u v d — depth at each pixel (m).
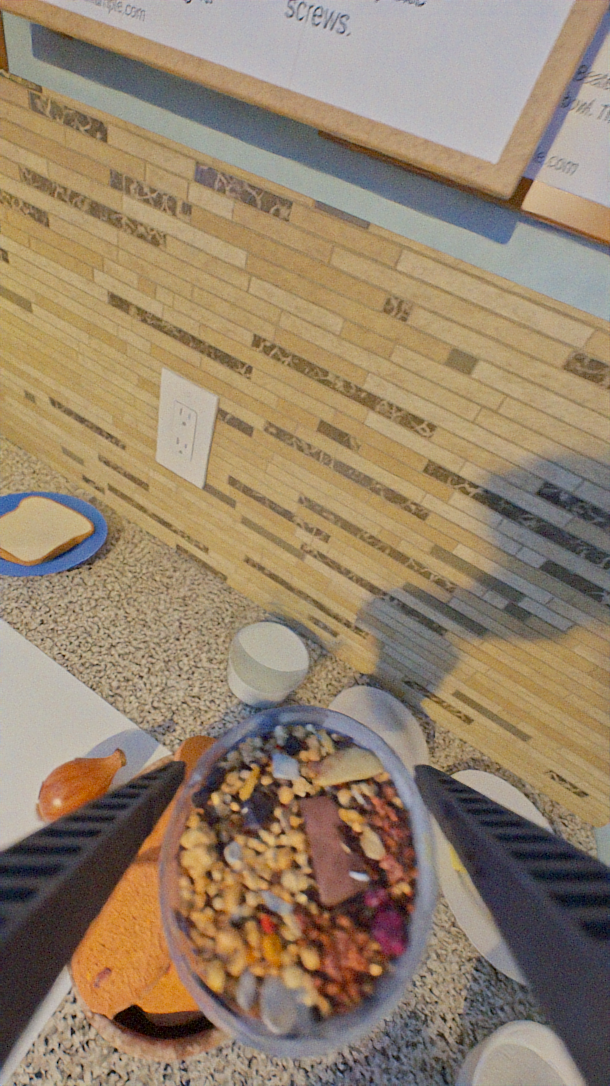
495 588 0.377
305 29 0.221
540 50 0.188
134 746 0.374
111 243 0.389
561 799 0.469
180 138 0.322
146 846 0.258
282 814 0.140
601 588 0.333
